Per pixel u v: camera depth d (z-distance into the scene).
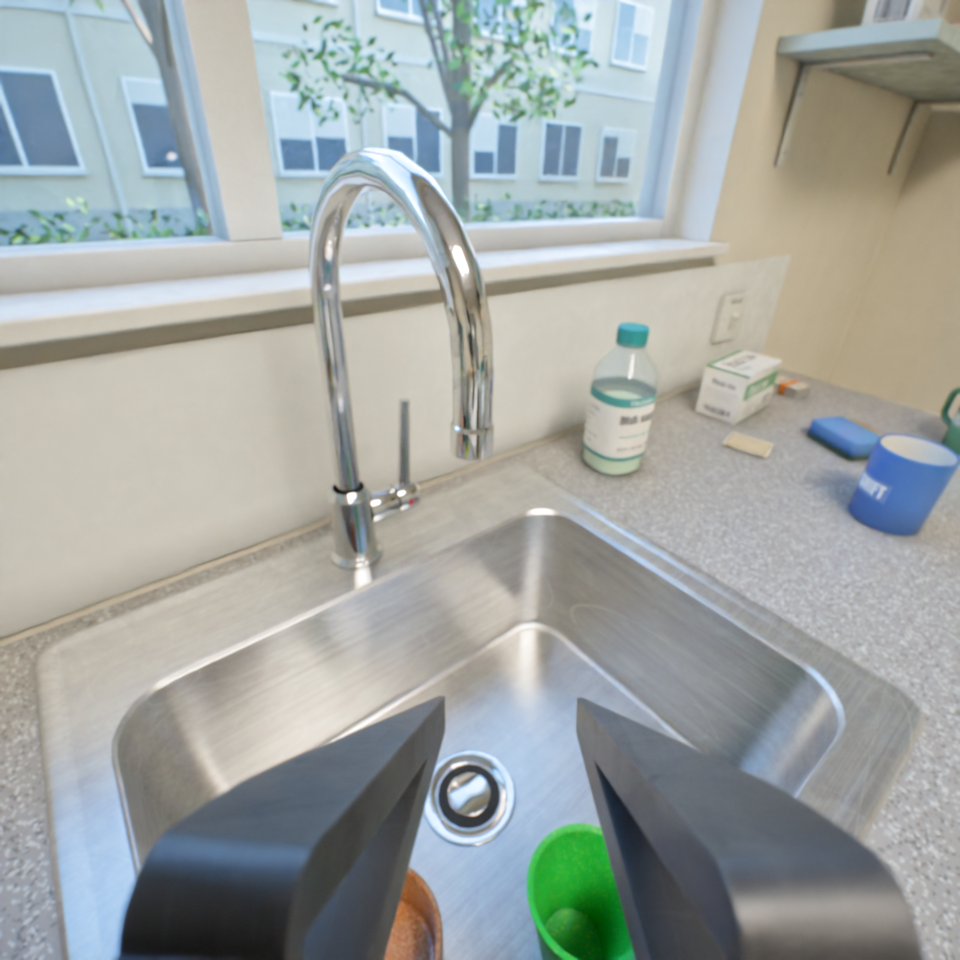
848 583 0.531
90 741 0.360
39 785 0.336
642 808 0.084
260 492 0.531
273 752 0.502
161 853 0.061
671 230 0.879
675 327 0.888
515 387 0.703
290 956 0.057
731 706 0.505
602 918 0.405
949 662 0.448
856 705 0.405
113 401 0.415
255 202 0.478
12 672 0.408
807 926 0.055
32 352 0.373
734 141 0.781
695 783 0.080
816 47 0.714
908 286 1.326
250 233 0.486
